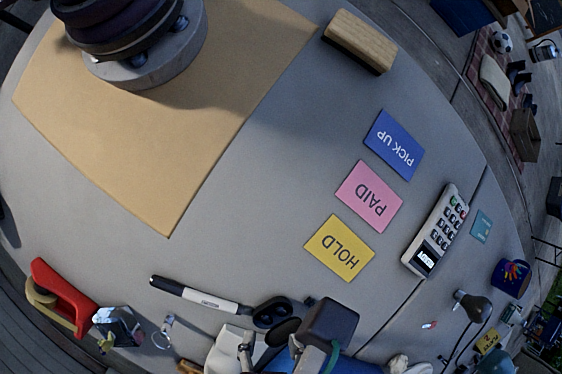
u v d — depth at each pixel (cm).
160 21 16.8
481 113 112.9
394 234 32.1
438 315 36.7
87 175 26.1
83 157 25.8
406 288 34.0
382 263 32.5
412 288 34.2
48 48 22.0
